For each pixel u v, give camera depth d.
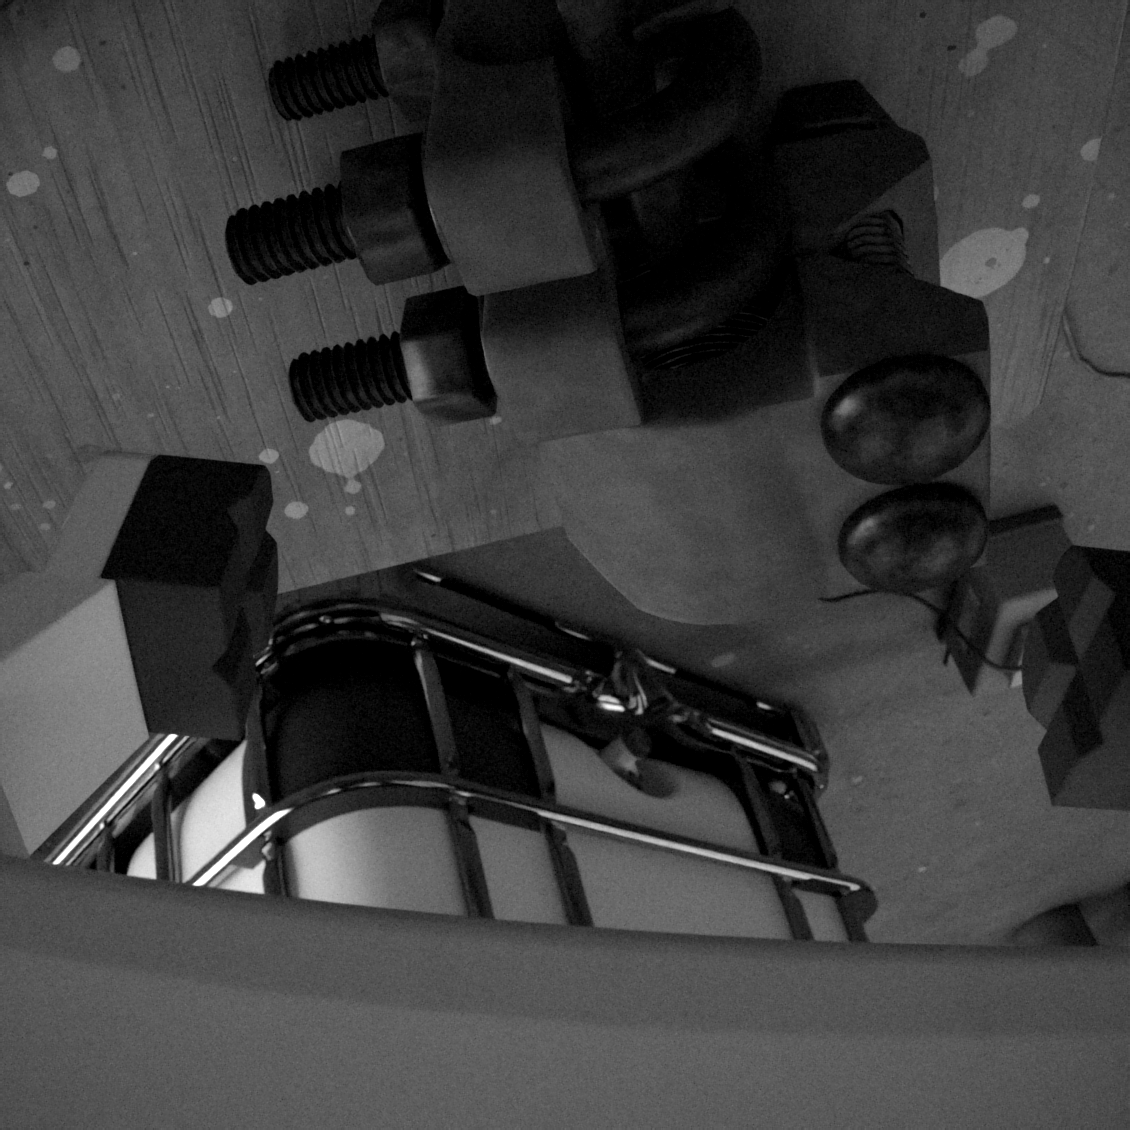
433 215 0.115
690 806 1.624
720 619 0.165
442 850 1.249
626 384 0.130
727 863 1.558
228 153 0.153
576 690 1.597
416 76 0.134
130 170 0.151
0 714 0.085
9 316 0.163
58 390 0.175
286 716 1.355
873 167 0.152
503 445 0.207
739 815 1.697
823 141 0.157
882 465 0.137
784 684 1.914
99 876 0.064
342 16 0.143
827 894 1.727
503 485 0.214
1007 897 3.004
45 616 0.087
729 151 0.143
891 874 2.648
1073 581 0.106
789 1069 0.058
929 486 0.147
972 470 0.146
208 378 0.181
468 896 1.214
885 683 1.991
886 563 0.152
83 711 0.093
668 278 0.133
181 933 0.061
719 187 0.141
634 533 0.156
